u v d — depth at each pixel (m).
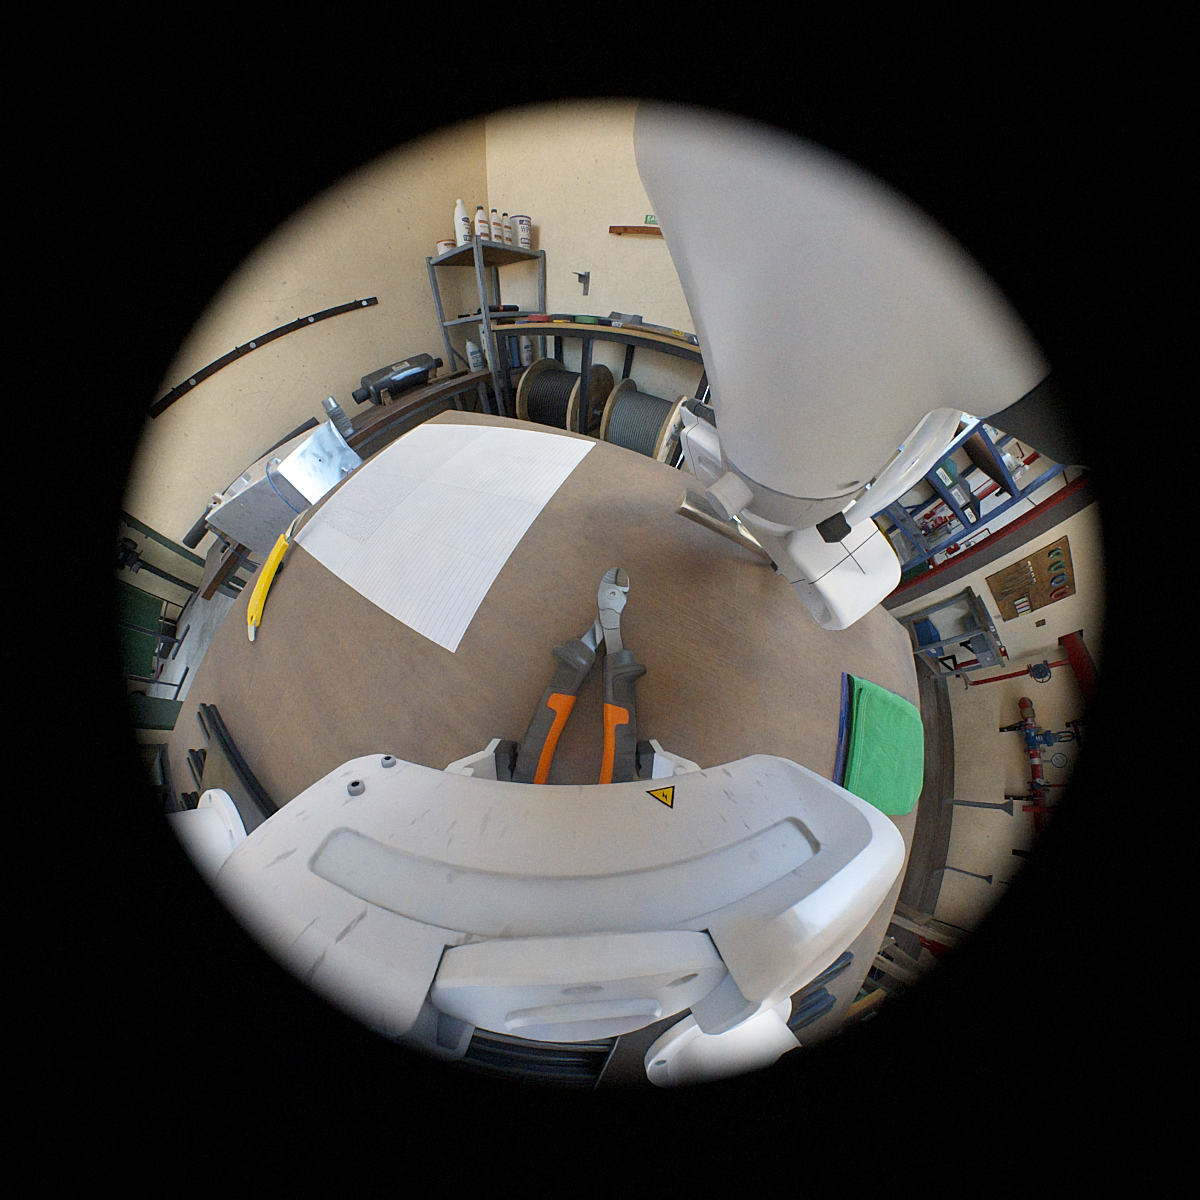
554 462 0.238
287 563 0.126
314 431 0.204
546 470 0.229
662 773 0.094
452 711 0.114
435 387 0.744
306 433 0.203
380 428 0.572
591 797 0.059
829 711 0.141
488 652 0.136
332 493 0.184
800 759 0.121
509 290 0.707
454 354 0.877
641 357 0.979
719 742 0.126
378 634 0.124
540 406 1.070
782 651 0.165
